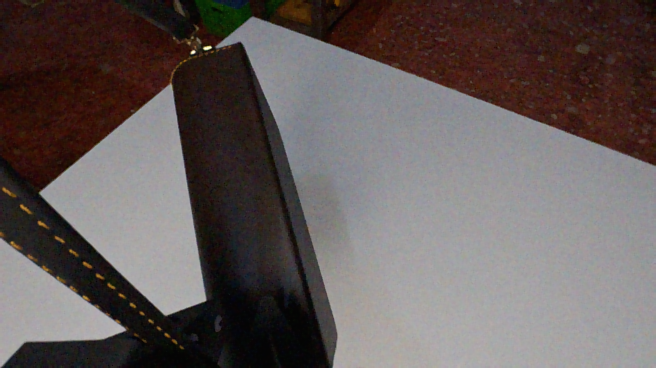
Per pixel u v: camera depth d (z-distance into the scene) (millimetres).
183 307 417
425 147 559
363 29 1936
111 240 466
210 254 162
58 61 1776
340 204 499
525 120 594
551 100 1624
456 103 616
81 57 1794
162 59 1780
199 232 170
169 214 489
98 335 399
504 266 448
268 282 151
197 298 424
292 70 664
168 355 80
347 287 432
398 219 486
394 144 562
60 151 1436
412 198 505
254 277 152
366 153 551
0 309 414
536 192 512
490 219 486
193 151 182
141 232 473
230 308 150
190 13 1841
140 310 64
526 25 1968
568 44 1872
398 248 461
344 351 391
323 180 522
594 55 1828
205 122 183
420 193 510
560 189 515
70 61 1775
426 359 387
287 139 567
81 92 1641
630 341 397
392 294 427
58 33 1912
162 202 499
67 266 55
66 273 56
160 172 529
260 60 681
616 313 415
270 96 623
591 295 427
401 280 437
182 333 74
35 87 1661
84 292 60
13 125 1522
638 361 384
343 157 546
